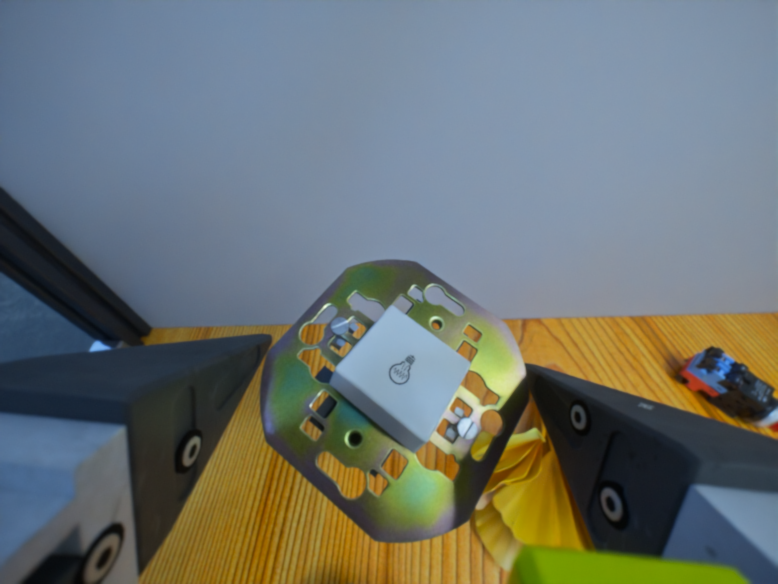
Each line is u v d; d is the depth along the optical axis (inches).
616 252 11.11
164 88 7.00
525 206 9.57
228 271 11.46
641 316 14.15
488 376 3.99
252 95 7.14
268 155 8.20
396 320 3.85
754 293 13.06
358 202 9.34
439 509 3.36
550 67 6.84
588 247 10.91
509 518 8.38
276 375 3.75
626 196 9.37
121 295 12.36
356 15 6.12
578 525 8.96
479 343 4.16
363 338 3.63
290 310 13.32
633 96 7.31
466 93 7.19
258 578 8.86
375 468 3.46
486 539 9.05
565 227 10.21
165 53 6.52
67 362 2.24
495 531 9.16
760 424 10.67
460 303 4.37
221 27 6.22
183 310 13.18
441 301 13.06
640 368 12.60
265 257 10.96
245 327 14.07
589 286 12.51
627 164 8.59
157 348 2.88
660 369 12.57
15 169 8.36
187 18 6.10
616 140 8.08
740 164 8.66
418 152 8.22
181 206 9.33
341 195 9.15
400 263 4.54
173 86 6.97
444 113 7.51
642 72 6.95
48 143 7.86
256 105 7.30
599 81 7.06
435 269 11.59
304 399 3.67
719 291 12.92
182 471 2.46
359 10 6.07
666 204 9.61
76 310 11.05
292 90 7.08
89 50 6.45
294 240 10.40
